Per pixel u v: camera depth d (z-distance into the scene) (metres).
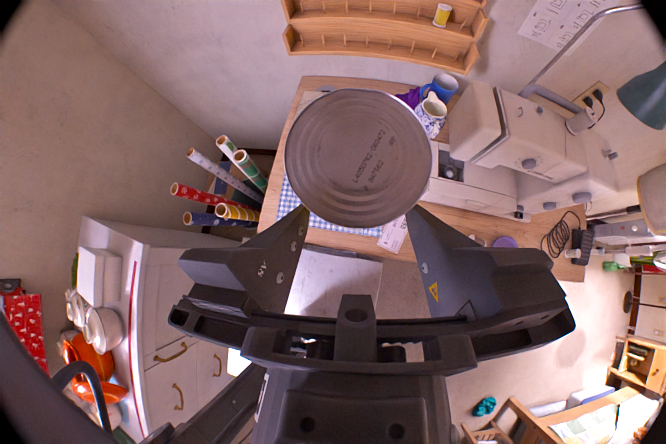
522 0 0.172
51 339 0.284
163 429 0.100
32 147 0.227
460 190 0.373
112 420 0.256
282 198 0.510
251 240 0.086
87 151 0.436
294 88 0.673
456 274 0.065
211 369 0.699
